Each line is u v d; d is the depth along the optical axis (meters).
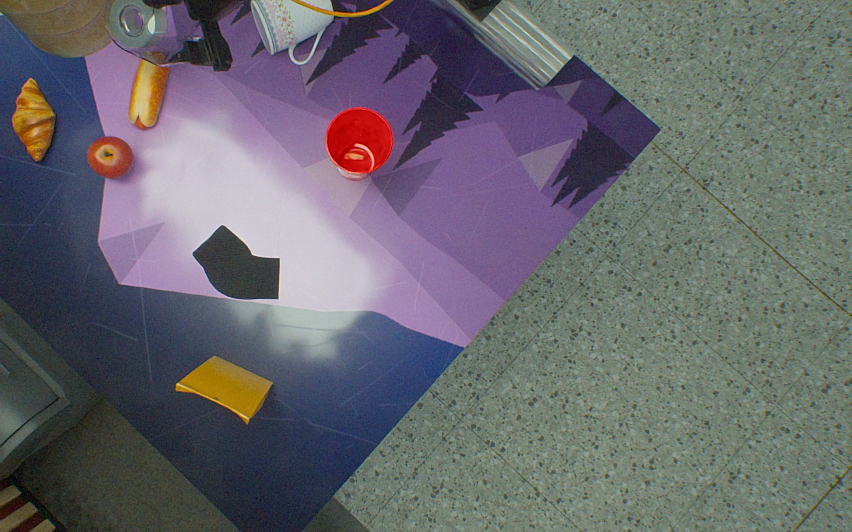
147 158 1.009
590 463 1.663
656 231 1.724
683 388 1.682
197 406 0.970
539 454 1.666
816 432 1.668
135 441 1.674
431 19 1.031
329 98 1.018
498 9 1.001
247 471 0.960
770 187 1.735
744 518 1.647
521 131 1.011
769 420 1.672
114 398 0.972
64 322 0.984
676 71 1.769
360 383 0.972
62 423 1.442
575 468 1.662
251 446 0.964
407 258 0.992
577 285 1.710
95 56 1.027
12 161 1.010
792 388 1.680
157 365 0.977
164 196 1.003
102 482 1.663
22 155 1.011
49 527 1.514
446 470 1.663
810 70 1.768
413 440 1.671
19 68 1.025
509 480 1.660
